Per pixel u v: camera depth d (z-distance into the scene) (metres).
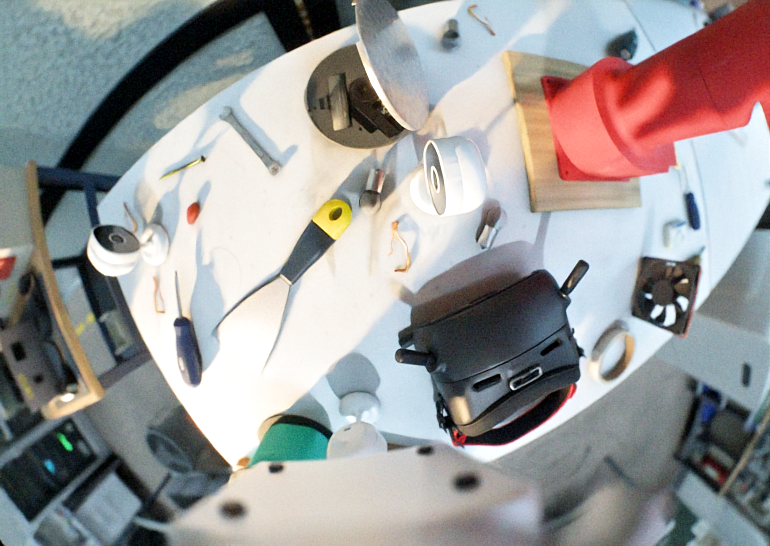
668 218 0.265
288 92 0.235
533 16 0.219
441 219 0.261
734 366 0.318
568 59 0.230
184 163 0.242
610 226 0.265
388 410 0.294
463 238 0.264
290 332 0.276
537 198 0.246
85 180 0.283
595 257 0.271
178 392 0.289
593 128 0.176
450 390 0.220
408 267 0.264
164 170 0.242
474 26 0.225
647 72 0.108
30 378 0.147
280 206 0.255
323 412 0.293
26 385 0.134
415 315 0.276
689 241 0.272
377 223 0.260
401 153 0.250
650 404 1.208
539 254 0.269
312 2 0.335
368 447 0.202
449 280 0.271
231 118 0.233
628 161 0.168
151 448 0.825
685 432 1.365
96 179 0.314
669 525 0.486
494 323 0.210
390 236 0.262
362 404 0.275
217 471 0.967
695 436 1.173
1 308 0.153
